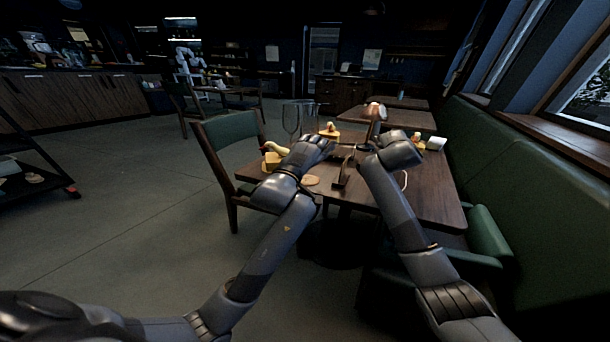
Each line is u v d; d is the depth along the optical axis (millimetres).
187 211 1385
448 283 324
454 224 449
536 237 527
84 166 1871
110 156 2084
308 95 6401
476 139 1163
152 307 841
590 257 404
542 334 487
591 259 401
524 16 1877
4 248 1057
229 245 1145
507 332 238
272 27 5398
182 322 305
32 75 2283
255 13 5337
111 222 1259
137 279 944
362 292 691
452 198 543
